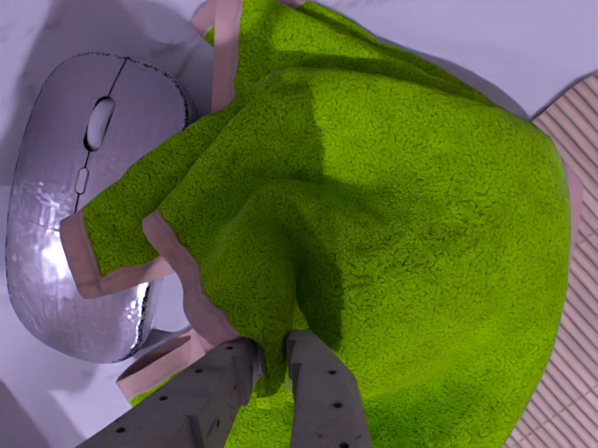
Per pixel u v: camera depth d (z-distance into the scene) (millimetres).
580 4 147
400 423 146
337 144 138
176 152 145
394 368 123
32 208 157
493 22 151
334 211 130
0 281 188
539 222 127
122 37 169
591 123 149
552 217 129
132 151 150
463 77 155
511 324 131
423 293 119
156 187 145
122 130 150
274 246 124
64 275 159
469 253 121
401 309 118
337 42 143
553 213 129
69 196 152
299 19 145
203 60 166
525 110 153
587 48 149
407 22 155
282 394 117
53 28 172
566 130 150
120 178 141
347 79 131
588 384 159
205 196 140
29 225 158
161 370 169
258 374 117
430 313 120
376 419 149
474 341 133
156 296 171
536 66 151
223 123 148
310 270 131
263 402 115
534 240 127
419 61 150
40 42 173
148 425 85
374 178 137
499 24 151
